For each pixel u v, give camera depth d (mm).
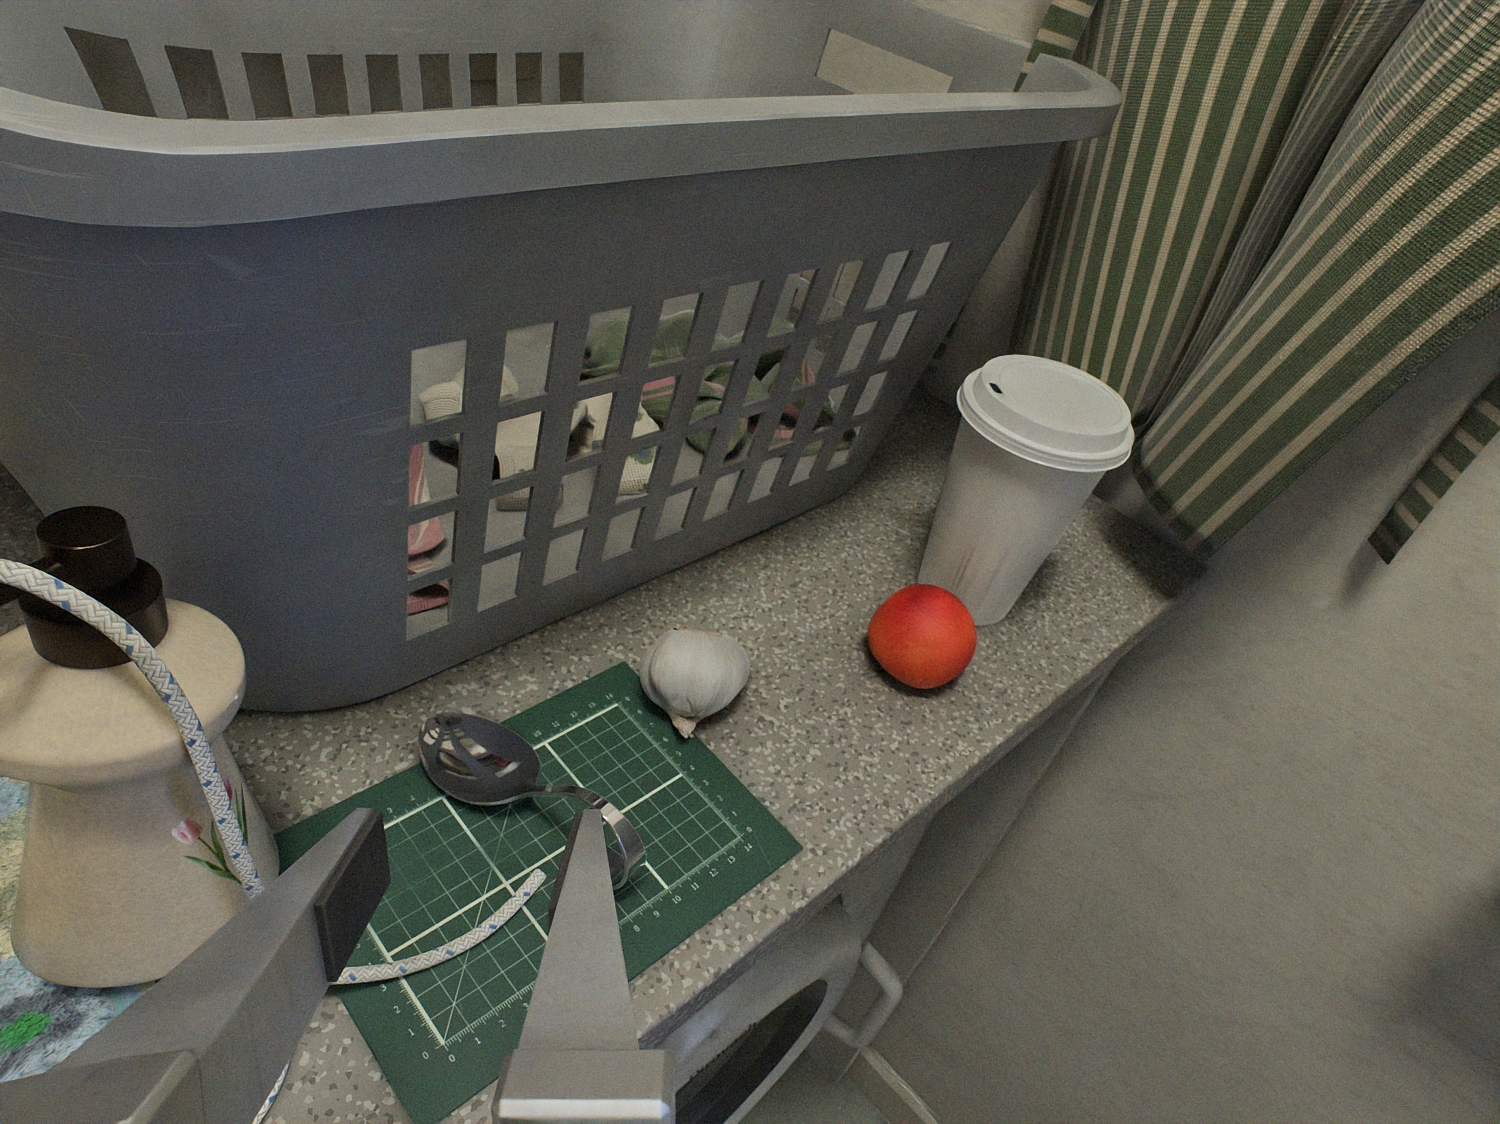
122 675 240
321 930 168
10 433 269
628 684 448
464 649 432
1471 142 385
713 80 672
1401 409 529
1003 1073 1031
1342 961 678
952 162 413
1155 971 815
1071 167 564
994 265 692
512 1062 127
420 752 390
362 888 185
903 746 455
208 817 282
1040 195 647
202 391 253
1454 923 611
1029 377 480
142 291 224
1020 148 444
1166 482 546
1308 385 458
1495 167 382
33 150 181
